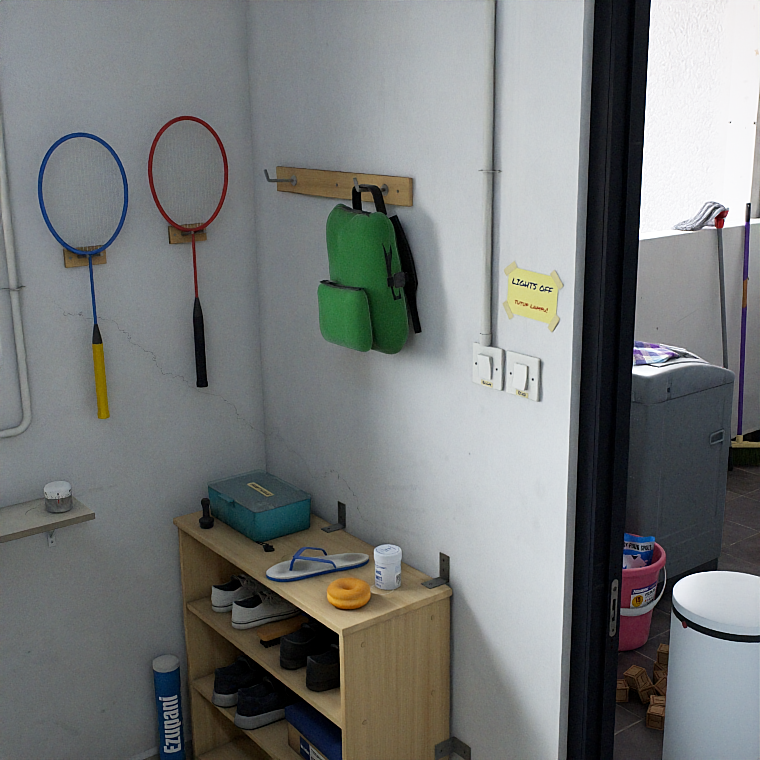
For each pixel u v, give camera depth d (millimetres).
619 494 2067
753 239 5240
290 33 2509
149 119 2552
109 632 2767
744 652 2566
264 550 2550
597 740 2187
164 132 2544
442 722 2428
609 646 2147
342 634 2179
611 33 1799
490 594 2269
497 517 2208
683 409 3804
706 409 3891
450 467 2304
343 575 2416
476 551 2282
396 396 2417
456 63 2076
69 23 2393
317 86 2458
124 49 2481
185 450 2795
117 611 2769
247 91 2694
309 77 2478
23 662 2638
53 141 2424
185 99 2597
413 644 2320
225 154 2649
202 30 2588
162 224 2627
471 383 2202
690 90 5540
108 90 2477
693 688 2655
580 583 2081
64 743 2753
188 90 2597
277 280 2744
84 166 2444
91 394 2604
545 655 2161
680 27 5524
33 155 2403
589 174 1888
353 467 2608
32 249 2445
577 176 1878
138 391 2679
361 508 2611
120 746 2857
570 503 2045
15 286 2417
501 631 2260
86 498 2652
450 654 2420
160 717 2818
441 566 2386
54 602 2656
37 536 2593
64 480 2606
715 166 5497
